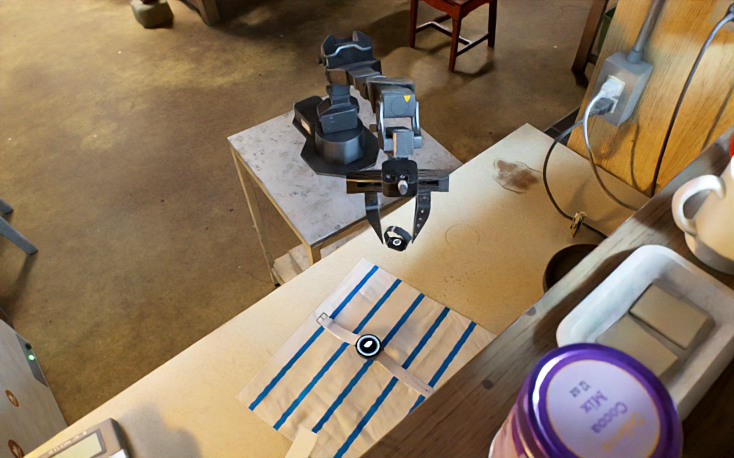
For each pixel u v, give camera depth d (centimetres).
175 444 75.9
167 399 80.3
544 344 44.9
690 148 92.9
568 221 101.3
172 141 255.3
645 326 45.3
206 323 190.3
